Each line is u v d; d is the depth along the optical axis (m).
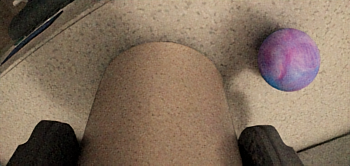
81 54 0.119
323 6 0.113
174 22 0.113
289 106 0.176
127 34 0.114
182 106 0.081
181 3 0.106
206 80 0.102
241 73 0.144
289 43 0.100
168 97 0.082
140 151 0.064
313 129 0.210
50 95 0.138
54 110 0.150
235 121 0.181
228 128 0.091
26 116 0.152
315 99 0.174
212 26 0.117
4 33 0.807
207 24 0.116
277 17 0.116
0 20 0.792
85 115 0.157
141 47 0.107
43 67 0.121
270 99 0.166
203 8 0.109
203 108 0.086
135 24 0.111
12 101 0.138
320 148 0.230
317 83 0.159
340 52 0.139
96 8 0.101
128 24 0.110
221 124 0.087
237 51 0.131
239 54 0.132
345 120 0.208
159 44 0.108
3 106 0.140
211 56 0.131
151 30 0.115
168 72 0.093
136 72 0.092
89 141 0.074
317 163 0.219
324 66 0.147
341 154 0.215
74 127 0.167
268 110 0.176
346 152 0.214
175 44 0.111
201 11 0.110
